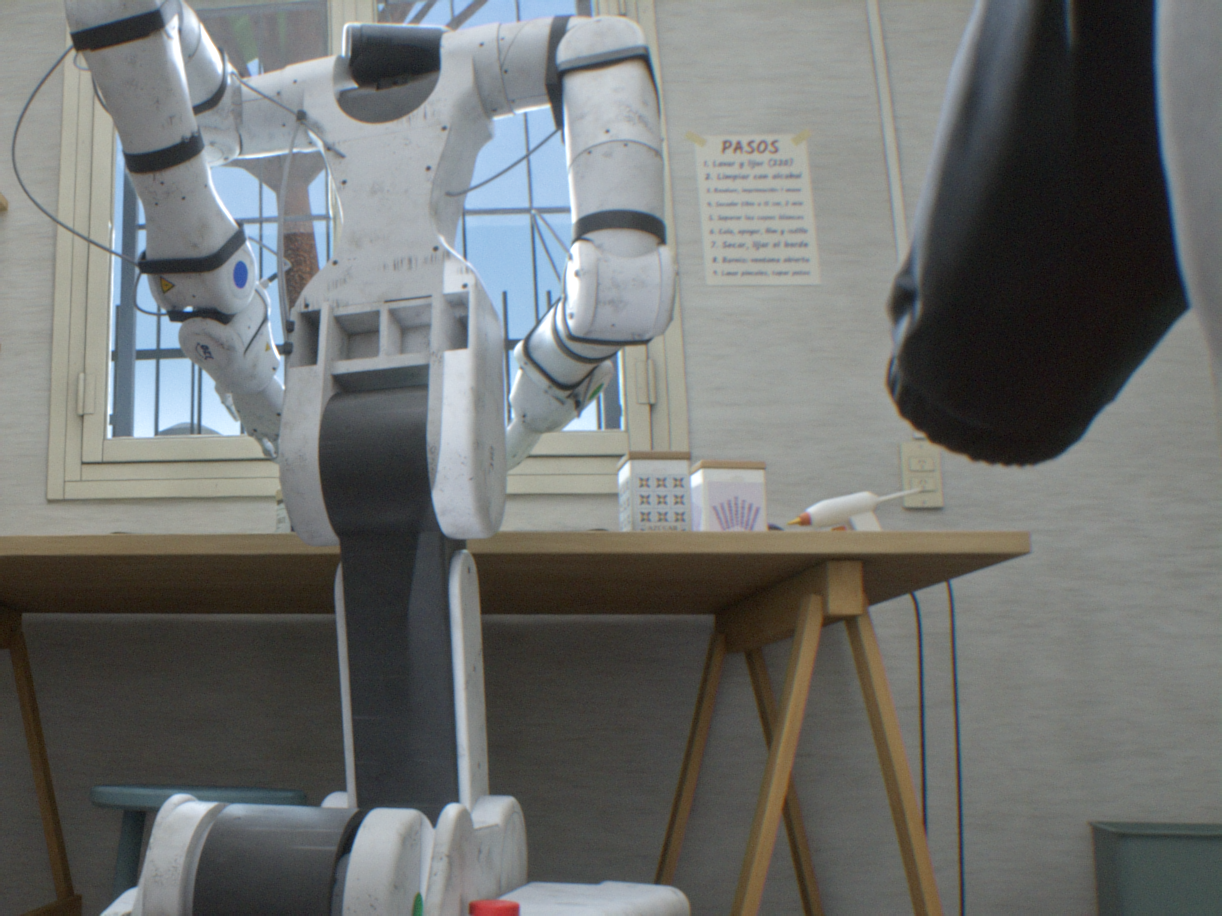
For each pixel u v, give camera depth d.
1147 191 0.309
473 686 1.264
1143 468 1.958
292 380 1.272
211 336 1.380
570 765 2.138
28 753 2.364
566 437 2.187
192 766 2.291
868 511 1.680
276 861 0.943
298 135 1.406
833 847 2.016
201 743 2.292
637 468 1.566
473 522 1.192
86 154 2.473
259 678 2.283
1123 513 1.959
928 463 2.041
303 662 2.268
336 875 0.955
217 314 1.368
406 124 1.301
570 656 2.161
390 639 1.258
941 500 2.031
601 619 2.156
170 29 1.197
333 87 1.360
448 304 1.252
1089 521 1.972
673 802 2.089
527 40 1.257
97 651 2.357
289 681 2.270
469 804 1.246
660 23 2.250
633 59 1.179
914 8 2.139
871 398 2.086
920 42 2.130
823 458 2.095
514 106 1.303
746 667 2.087
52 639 2.380
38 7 2.555
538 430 1.570
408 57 1.335
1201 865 1.594
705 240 2.185
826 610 1.463
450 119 1.280
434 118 1.286
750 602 1.824
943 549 1.393
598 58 1.193
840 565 1.456
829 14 2.176
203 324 1.379
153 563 1.690
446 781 1.246
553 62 1.240
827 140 2.153
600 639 2.152
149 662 2.332
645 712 2.119
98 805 1.717
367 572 1.261
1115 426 1.978
